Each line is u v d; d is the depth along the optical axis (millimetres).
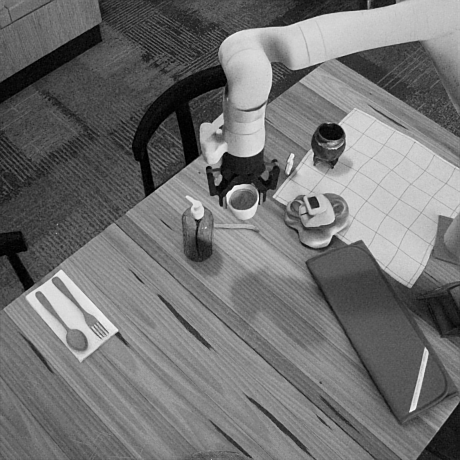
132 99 2609
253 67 831
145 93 2630
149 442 1104
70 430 1113
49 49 2589
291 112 1573
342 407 1145
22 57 2501
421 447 1102
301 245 1347
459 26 849
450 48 933
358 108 1586
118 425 1120
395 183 1448
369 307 1229
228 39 871
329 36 840
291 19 2935
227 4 2994
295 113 1571
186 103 1681
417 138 1531
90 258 1321
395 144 1516
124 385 1164
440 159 1492
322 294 1280
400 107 1592
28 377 1168
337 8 2994
